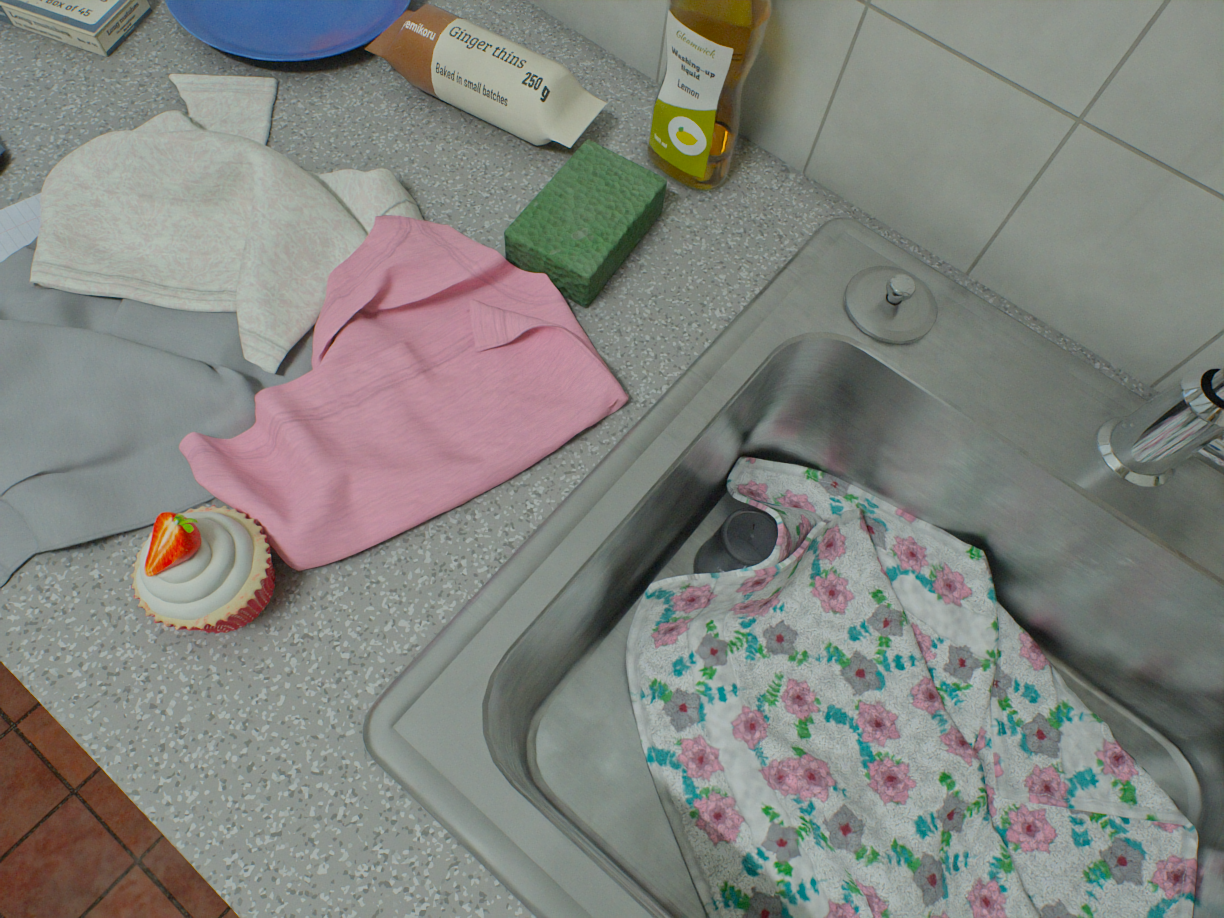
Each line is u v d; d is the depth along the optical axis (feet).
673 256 1.943
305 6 2.200
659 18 2.057
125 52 2.096
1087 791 1.979
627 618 2.109
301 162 1.981
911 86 1.747
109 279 1.725
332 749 1.396
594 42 2.259
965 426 1.821
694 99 1.827
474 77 1.945
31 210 1.849
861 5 1.697
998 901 1.831
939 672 2.088
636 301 1.874
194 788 1.353
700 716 1.984
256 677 1.439
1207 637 1.780
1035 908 1.870
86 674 1.420
